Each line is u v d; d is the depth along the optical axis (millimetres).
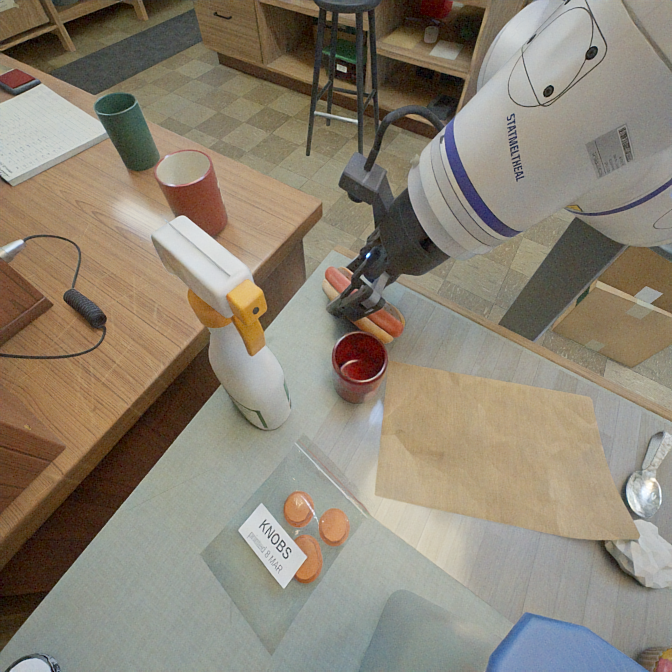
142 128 564
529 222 236
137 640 272
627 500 324
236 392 287
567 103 176
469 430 356
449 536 308
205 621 278
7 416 309
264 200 564
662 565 274
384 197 300
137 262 492
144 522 314
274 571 274
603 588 290
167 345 422
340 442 351
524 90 189
